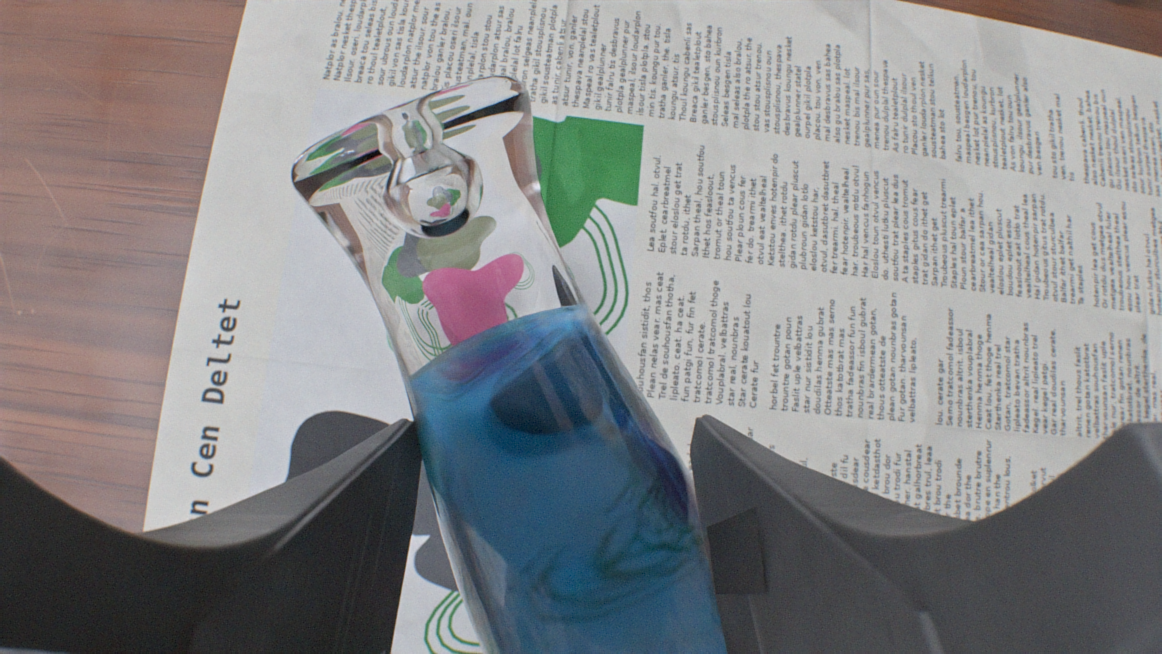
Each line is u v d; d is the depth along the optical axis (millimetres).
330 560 96
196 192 235
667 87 255
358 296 233
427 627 217
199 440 221
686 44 259
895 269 251
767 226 249
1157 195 266
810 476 104
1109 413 248
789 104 258
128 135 237
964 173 260
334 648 98
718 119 255
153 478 217
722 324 242
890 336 246
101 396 221
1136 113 272
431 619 218
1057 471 243
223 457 221
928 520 82
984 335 249
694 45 259
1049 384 248
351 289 233
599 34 257
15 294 224
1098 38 278
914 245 253
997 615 53
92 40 242
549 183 245
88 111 237
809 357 242
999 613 53
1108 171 266
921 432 241
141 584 54
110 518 215
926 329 248
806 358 242
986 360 248
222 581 68
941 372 245
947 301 250
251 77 243
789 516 95
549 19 256
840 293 247
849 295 247
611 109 252
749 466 112
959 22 272
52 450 217
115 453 218
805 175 254
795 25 265
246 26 246
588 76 254
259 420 224
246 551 73
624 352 237
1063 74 272
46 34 241
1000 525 53
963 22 272
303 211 237
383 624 123
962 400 244
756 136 255
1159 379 253
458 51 251
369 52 248
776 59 261
